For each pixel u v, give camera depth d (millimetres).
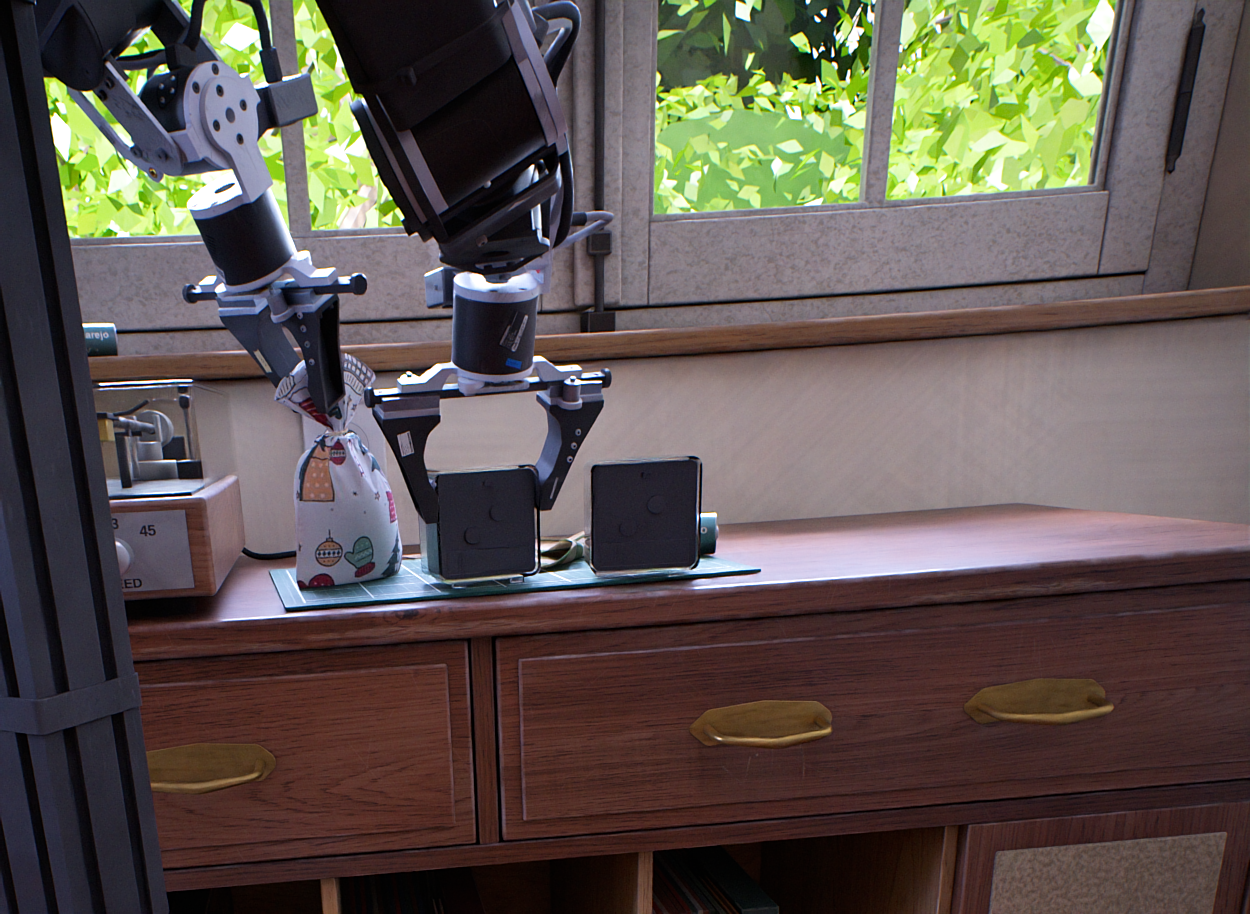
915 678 890
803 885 1269
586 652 861
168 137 742
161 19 756
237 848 883
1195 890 981
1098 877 968
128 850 588
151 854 602
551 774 886
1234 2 1268
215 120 741
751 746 858
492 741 880
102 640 566
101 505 545
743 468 1269
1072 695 906
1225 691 919
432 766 874
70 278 515
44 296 516
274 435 1210
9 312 492
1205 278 1333
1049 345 1260
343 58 490
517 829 901
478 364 786
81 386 527
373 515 921
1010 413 1279
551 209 736
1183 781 945
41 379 509
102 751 565
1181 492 1328
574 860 1214
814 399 1253
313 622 822
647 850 922
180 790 823
